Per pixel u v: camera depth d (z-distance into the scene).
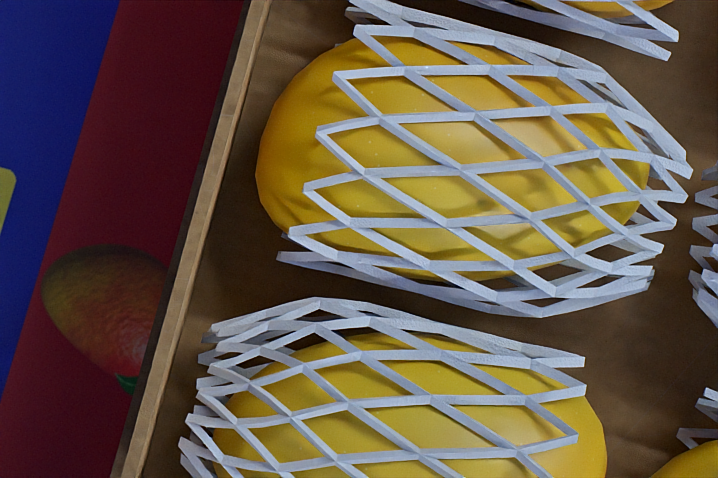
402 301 0.635
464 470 0.557
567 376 0.569
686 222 0.626
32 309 0.793
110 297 0.792
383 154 0.567
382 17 0.584
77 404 0.781
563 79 0.573
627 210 0.579
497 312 0.592
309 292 0.639
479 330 0.631
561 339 0.628
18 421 0.781
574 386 0.567
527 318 0.630
